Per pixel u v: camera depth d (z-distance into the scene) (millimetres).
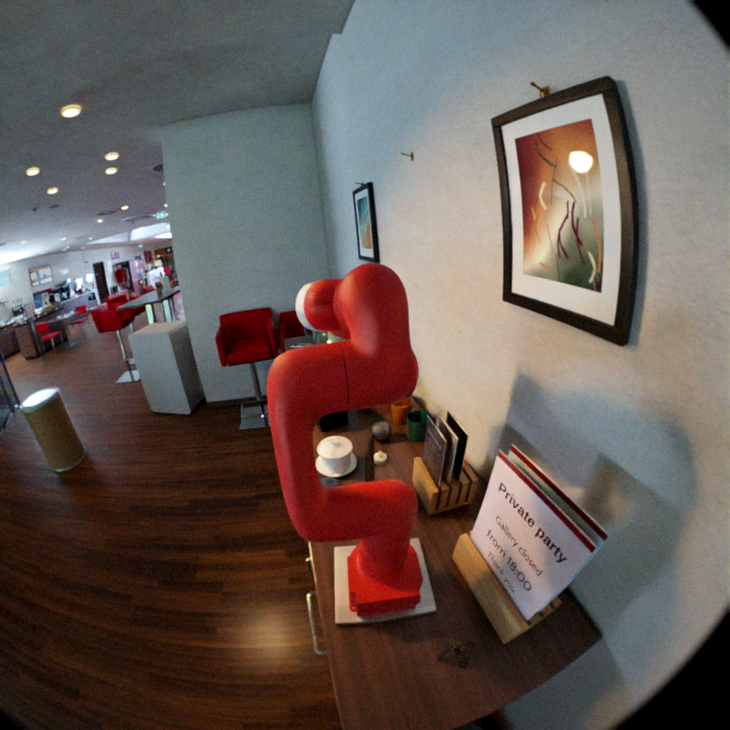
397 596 350
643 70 107
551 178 340
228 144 2242
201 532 1462
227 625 899
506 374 566
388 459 800
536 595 236
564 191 323
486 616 315
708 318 131
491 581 330
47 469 1844
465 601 361
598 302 304
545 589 223
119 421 2692
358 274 328
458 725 121
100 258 12127
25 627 472
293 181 2417
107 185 3319
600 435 313
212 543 1388
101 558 1153
